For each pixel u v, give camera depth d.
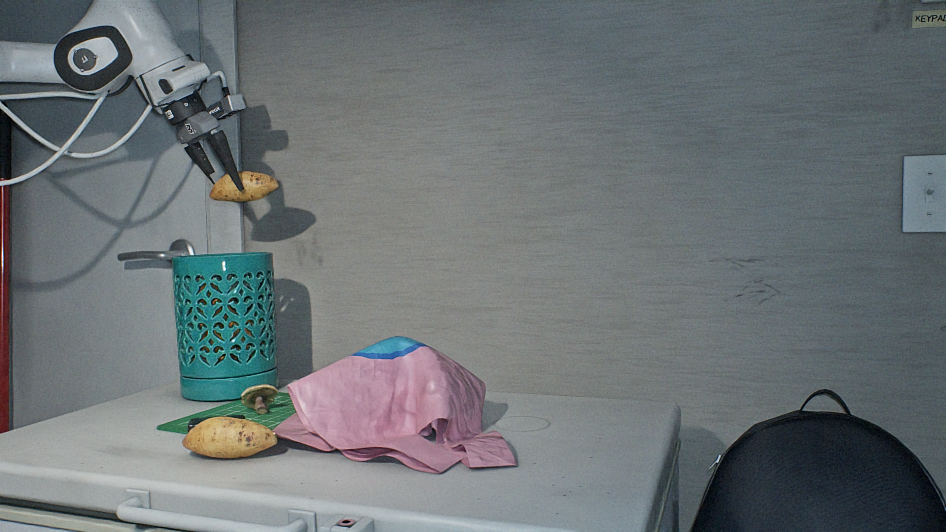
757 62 1.202
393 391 1.008
